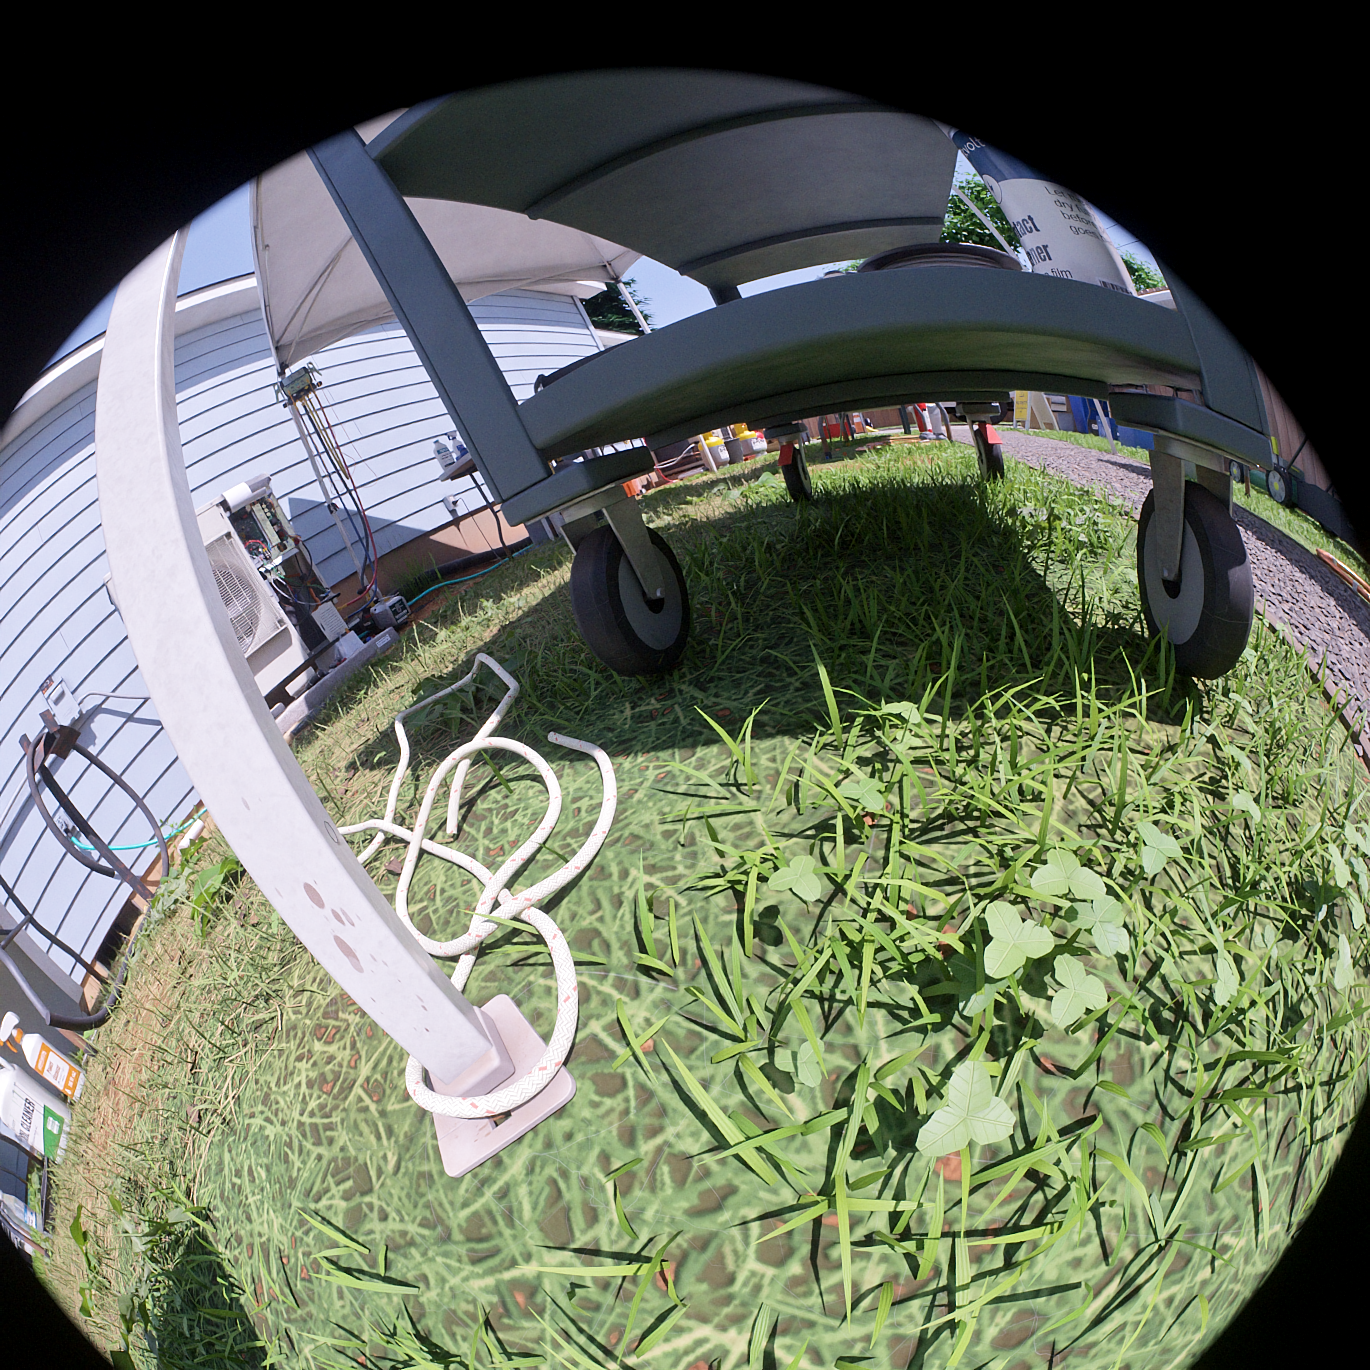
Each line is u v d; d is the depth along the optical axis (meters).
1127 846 0.111
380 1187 0.134
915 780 0.161
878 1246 0.073
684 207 0.179
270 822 0.092
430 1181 0.133
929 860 0.156
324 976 0.249
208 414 0.967
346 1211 0.126
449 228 0.724
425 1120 0.154
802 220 0.204
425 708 0.469
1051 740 0.166
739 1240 0.094
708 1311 0.079
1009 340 0.080
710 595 0.429
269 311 0.540
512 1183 0.126
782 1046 0.133
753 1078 0.117
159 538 0.052
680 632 0.347
